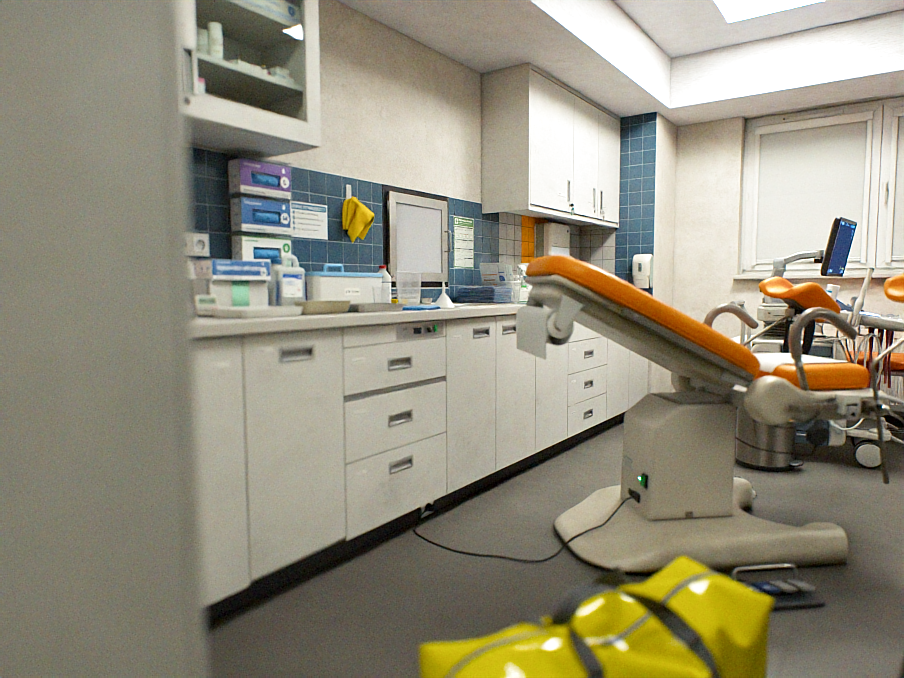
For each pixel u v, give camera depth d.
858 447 3.340
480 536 2.456
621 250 4.847
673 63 4.509
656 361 2.469
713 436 2.267
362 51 2.957
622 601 1.345
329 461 2.093
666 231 4.940
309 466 2.021
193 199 2.275
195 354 1.674
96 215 0.620
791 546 2.143
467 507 2.780
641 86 4.044
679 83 4.495
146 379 0.669
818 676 1.564
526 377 3.195
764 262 4.818
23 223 0.568
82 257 0.611
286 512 1.952
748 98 4.314
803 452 3.664
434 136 3.438
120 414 0.648
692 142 4.989
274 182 2.463
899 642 1.711
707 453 2.269
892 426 3.581
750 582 1.977
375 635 1.760
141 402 0.665
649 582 1.467
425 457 2.526
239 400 1.793
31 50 0.568
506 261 4.112
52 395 0.594
